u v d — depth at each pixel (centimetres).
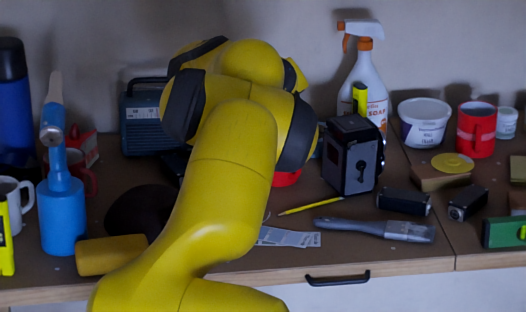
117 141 268.3
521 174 252.8
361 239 233.9
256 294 150.0
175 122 168.3
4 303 221.1
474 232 236.1
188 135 169.9
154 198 237.0
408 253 229.7
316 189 250.2
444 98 280.5
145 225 232.2
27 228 237.5
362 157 243.2
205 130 160.5
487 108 263.4
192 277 153.5
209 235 153.5
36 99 267.6
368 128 242.0
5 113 250.6
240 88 170.0
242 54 177.0
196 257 154.7
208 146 158.2
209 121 161.2
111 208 238.2
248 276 225.3
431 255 229.2
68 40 262.4
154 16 262.4
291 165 171.6
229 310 147.6
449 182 249.9
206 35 265.9
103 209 243.5
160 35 264.5
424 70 276.6
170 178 252.8
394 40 272.2
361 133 241.5
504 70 279.2
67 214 225.3
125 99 256.6
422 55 274.8
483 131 258.4
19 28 259.8
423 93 279.2
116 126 273.0
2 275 223.7
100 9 260.1
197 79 169.2
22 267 225.9
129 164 259.3
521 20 274.1
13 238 234.4
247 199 155.7
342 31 269.6
